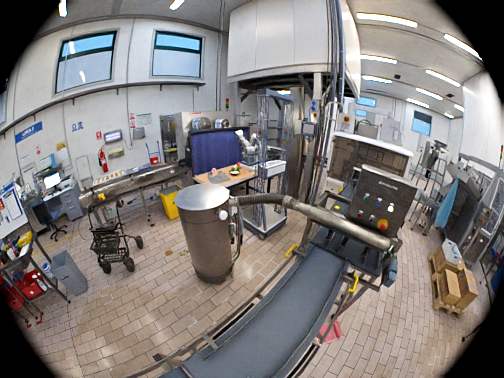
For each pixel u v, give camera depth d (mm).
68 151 1929
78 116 1872
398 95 5965
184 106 3946
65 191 1783
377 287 657
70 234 1718
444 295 606
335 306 1242
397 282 1287
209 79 4118
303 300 601
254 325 502
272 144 6243
